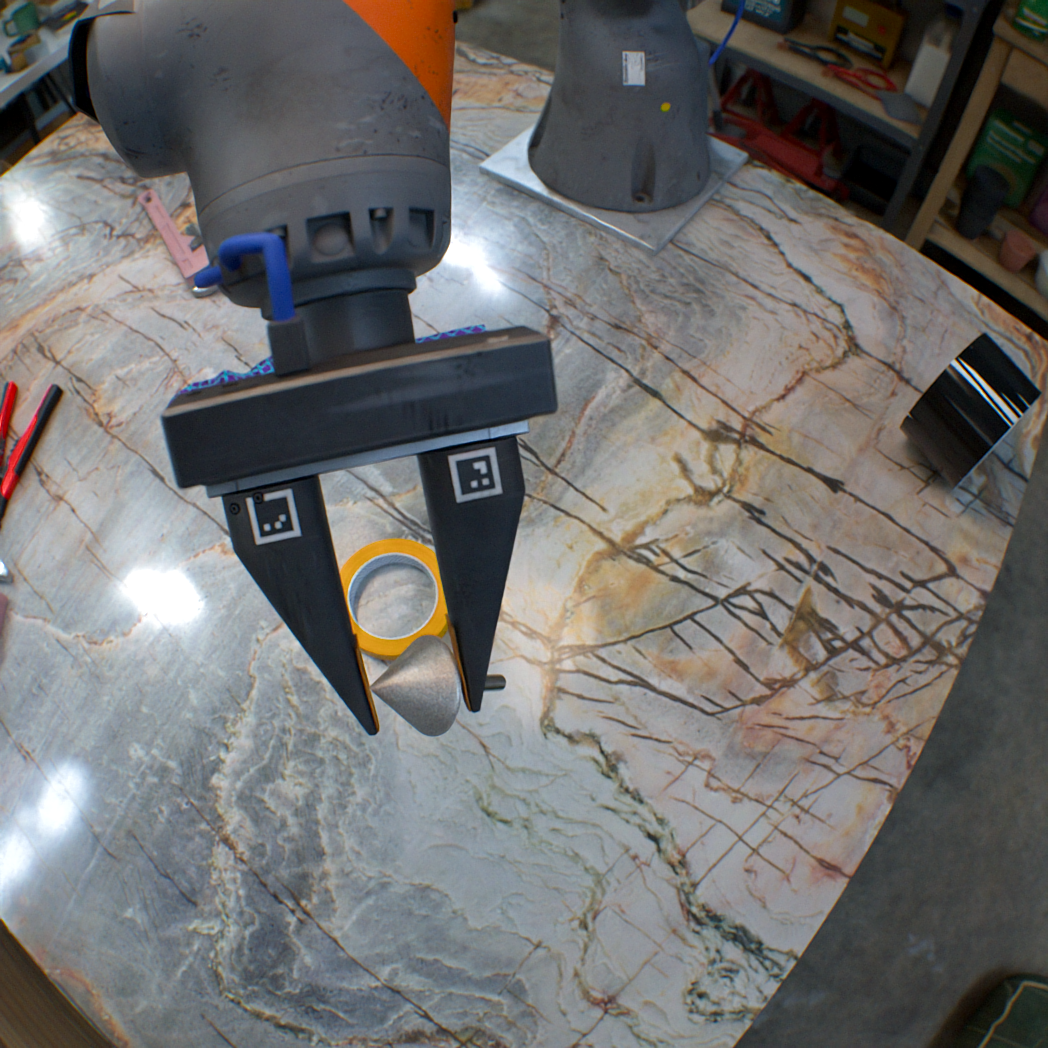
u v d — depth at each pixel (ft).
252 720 2.078
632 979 1.773
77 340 2.694
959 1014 3.643
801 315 2.727
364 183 0.789
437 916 1.852
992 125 5.353
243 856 1.903
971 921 3.948
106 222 3.007
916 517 2.367
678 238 2.886
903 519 2.363
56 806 1.922
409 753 2.050
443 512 0.983
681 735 2.074
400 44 0.770
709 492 2.400
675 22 2.369
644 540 2.329
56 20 4.523
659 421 2.511
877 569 2.287
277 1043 1.658
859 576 2.277
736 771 2.026
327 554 0.963
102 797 1.949
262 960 1.771
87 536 2.321
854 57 5.601
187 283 2.801
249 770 2.014
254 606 2.228
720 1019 1.708
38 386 2.600
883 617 2.217
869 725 2.072
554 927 1.842
